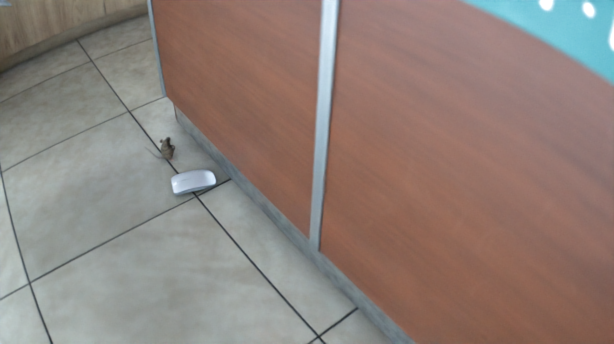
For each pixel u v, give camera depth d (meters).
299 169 0.723
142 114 1.254
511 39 0.328
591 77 0.280
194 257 0.894
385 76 0.473
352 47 0.494
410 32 0.416
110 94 1.336
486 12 0.336
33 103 1.308
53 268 0.845
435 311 0.584
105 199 1.001
